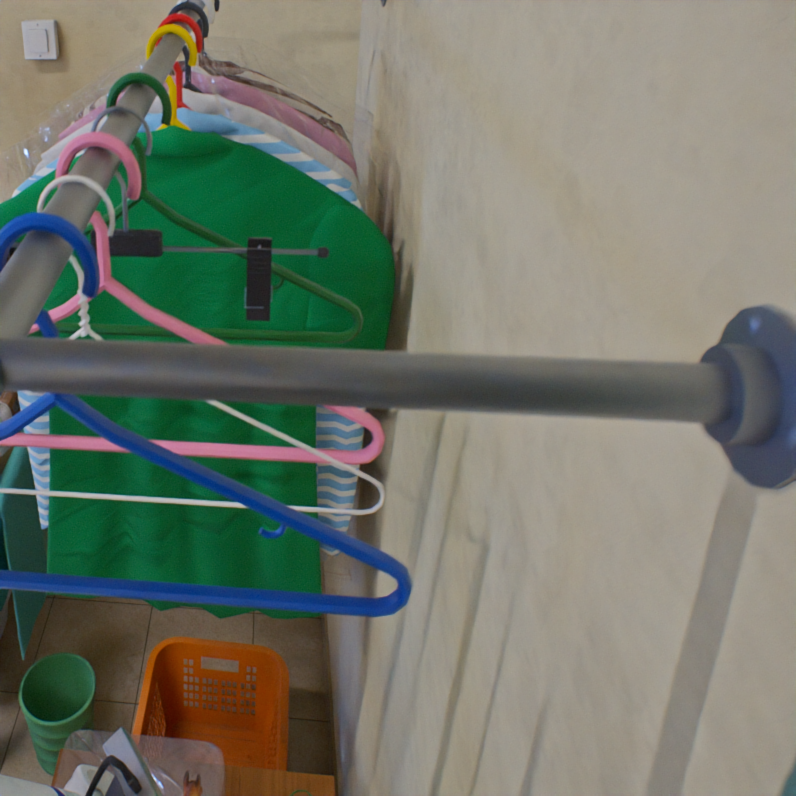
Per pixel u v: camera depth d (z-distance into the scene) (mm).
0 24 1712
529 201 539
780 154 274
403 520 990
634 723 370
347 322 967
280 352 294
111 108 589
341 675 1684
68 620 2222
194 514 1141
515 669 544
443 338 791
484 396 282
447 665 740
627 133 393
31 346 304
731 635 296
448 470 755
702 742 313
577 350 449
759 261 285
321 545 1231
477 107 682
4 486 1684
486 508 624
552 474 483
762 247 283
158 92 663
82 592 487
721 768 300
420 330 911
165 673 1887
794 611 261
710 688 309
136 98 629
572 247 460
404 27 1077
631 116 389
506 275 587
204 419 1057
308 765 1844
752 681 283
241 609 1214
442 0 836
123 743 733
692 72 333
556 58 494
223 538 1147
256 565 1184
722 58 311
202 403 1047
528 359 286
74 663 1884
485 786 608
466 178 714
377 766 1152
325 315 969
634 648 372
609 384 277
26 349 303
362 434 1138
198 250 628
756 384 265
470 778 651
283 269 718
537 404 281
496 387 281
